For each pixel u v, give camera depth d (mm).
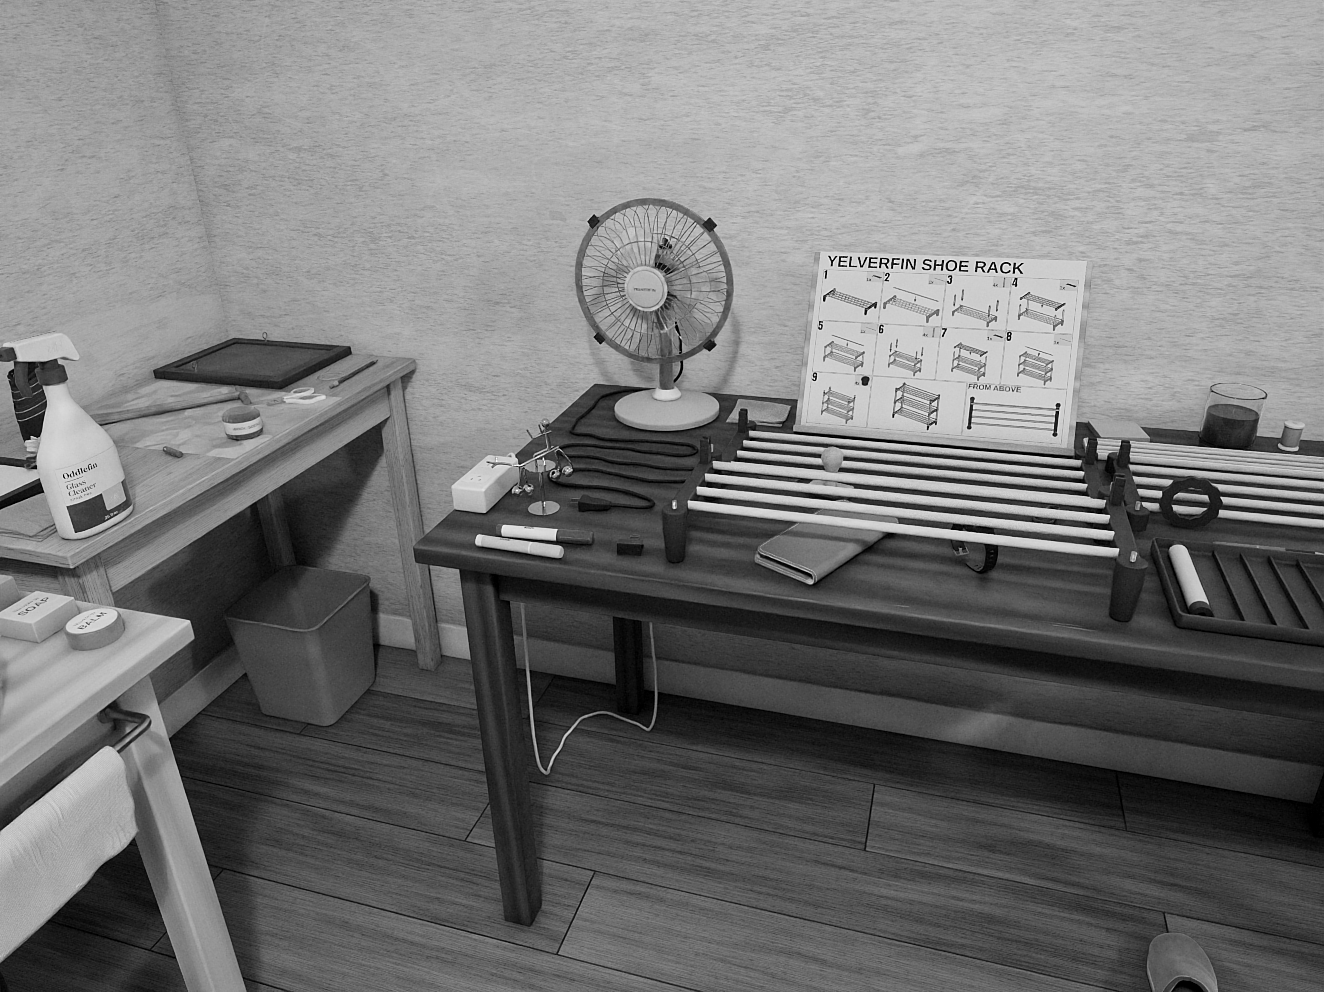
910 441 1535
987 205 1554
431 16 1691
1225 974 1490
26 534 1274
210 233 2022
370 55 1755
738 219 1682
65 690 1000
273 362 1939
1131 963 1512
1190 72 1398
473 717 2105
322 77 1800
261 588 2123
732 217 1683
